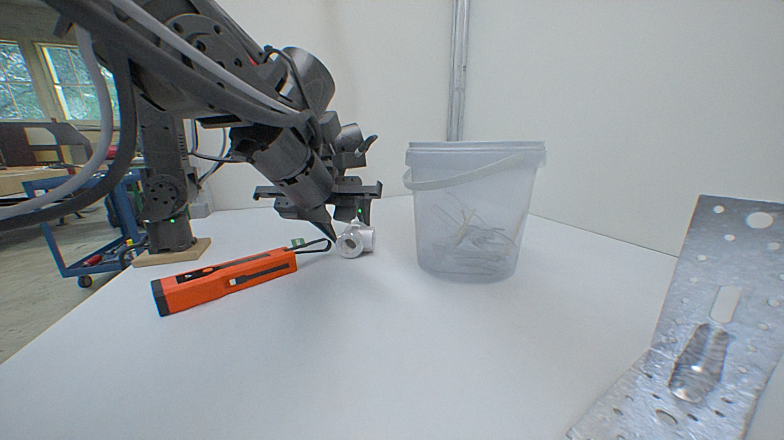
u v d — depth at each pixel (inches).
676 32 16.83
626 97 19.69
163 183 17.06
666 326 9.59
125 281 15.88
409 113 36.97
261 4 28.34
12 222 5.80
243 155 9.11
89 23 2.70
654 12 17.69
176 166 17.43
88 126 240.20
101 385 9.00
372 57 33.43
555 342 10.62
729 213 7.93
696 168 16.71
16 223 5.83
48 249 115.45
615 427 7.36
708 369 8.76
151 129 16.49
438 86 37.33
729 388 8.45
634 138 19.53
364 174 37.16
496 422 7.64
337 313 12.62
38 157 216.72
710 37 15.53
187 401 8.40
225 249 20.49
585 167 23.06
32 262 102.67
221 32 7.40
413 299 13.65
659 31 17.57
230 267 14.56
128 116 6.06
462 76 36.49
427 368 9.49
